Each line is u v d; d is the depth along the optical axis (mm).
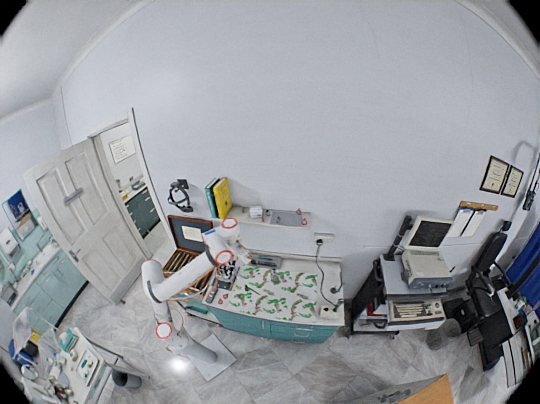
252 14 580
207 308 1247
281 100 835
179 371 1053
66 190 1012
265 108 875
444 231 803
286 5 525
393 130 771
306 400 847
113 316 1406
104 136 2091
